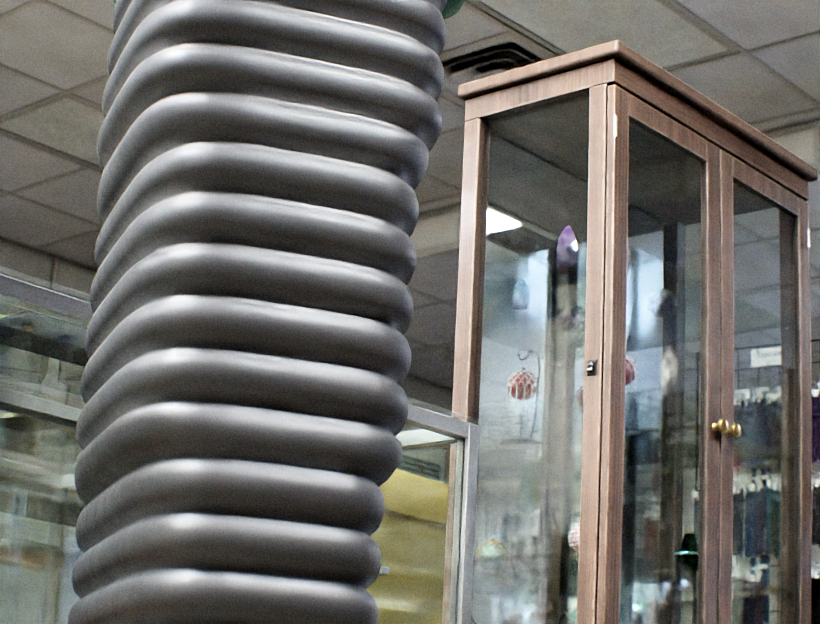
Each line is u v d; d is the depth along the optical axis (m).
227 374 1.596
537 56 6.689
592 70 3.366
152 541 1.575
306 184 1.672
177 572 1.554
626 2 5.906
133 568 1.629
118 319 1.755
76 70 6.694
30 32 6.362
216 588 1.537
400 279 1.737
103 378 1.786
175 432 1.583
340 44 1.730
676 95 3.496
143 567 1.608
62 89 6.888
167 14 1.707
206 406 1.590
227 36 1.699
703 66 6.359
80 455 1.832
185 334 1.611
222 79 1.682
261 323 1.619
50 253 9.019
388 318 1.694
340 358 1.649
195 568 1.554
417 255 8.072
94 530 1.804
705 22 5.996
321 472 1.607
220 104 1.668
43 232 8.682
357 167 1.699
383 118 1.740
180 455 1.595
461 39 6.262
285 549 1.566
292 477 1.588
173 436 1.585
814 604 5.450
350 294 1.661
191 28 1.696
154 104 1.708
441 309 8.894
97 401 1.749
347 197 1.688
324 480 1.600
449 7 2.133
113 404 1.686
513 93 3.493
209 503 1.567
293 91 1.701
